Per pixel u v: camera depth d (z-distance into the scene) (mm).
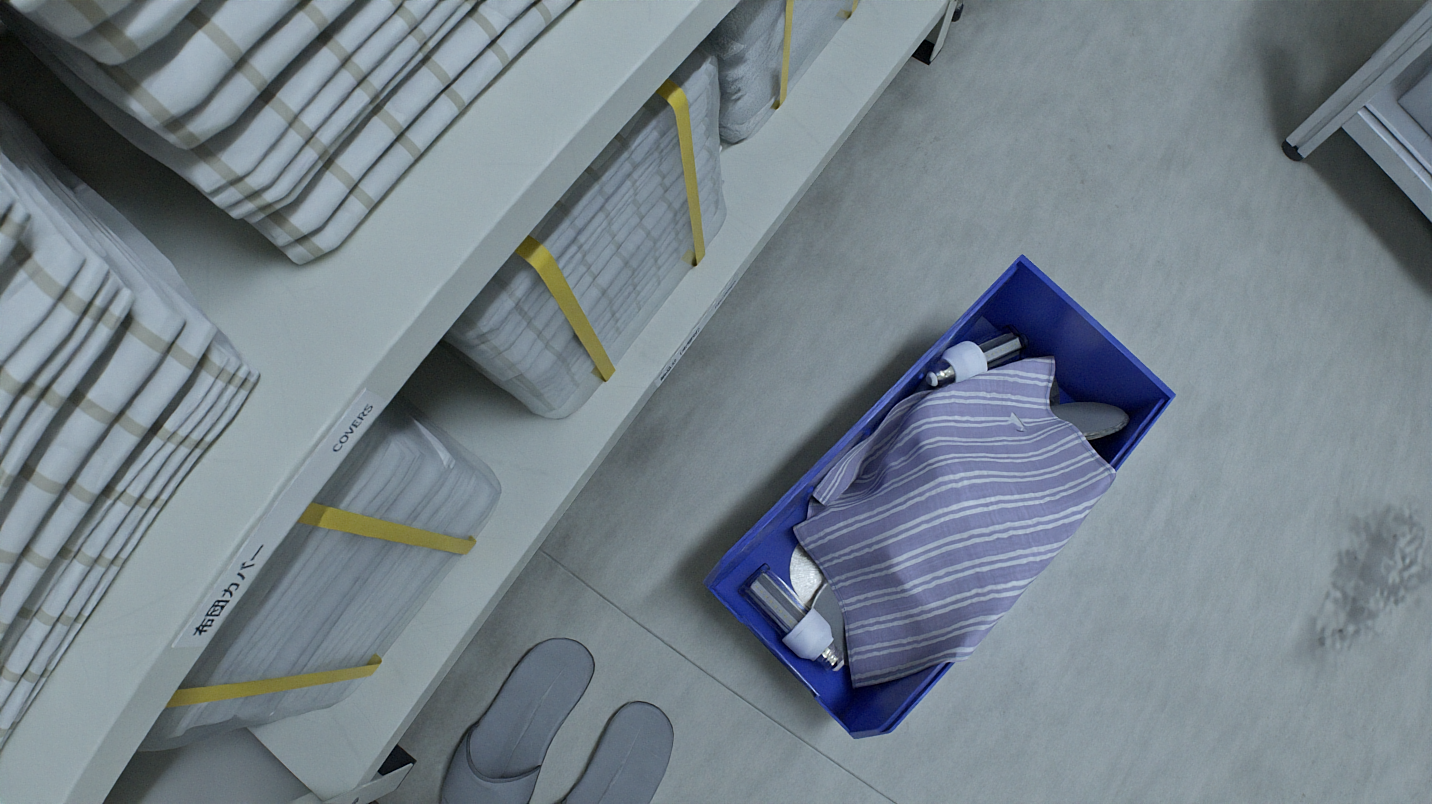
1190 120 984
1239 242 925
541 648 749
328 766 613
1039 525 638
